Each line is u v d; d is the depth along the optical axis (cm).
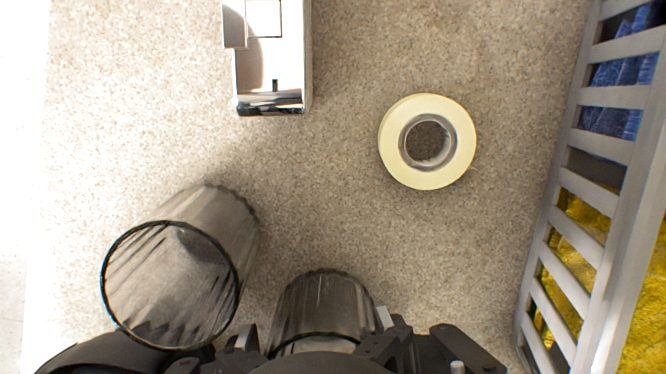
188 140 34.8
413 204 35.3
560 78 33.4
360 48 33.3
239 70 25.3
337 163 34.9
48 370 28.3
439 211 35.4
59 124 34.8
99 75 34.0
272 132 34.5
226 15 24.4
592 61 30.2
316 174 35.1
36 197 35.9
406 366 24.8
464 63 33.3
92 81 34.1
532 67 33.3
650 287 29.6
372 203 35.4
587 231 27.8
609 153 26.1
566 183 31.0
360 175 35.0
